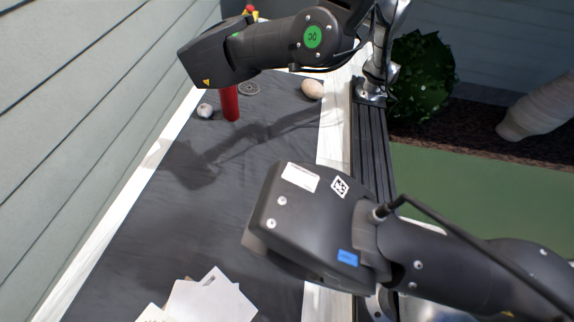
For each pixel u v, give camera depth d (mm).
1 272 429
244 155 640
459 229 118
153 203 525
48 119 467
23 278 472
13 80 398
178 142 635
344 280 153
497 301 162
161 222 502
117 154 678
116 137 665
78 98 524
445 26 1879
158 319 398
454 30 1896
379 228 172
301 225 143
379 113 783
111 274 434
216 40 314
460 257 167
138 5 661
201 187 565
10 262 440
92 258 446
